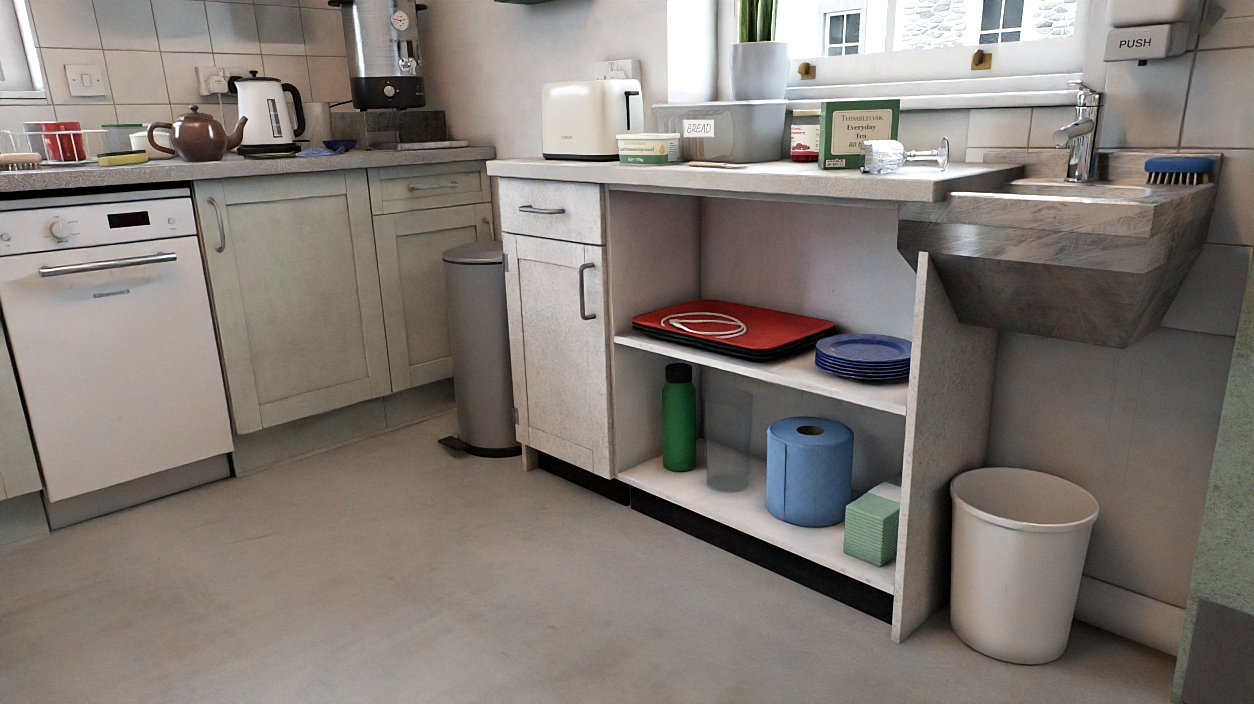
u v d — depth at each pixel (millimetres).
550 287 2179
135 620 1817
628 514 2205
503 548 2055
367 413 2763
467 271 2434
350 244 2551
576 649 1666
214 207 2259
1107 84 1483
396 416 2841
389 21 2660
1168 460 1552
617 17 2278
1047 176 1569
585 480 2353
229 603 1865
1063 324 1413
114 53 2531
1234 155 1380
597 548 2041
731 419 2289
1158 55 1338
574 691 1548
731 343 1813
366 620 1784
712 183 1688
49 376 2081
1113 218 1223
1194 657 1434
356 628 1758
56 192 2142
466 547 2065
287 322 2462
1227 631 1390
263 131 2512
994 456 1785
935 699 1505
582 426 2211
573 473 2386
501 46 2656
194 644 1726
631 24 2247
